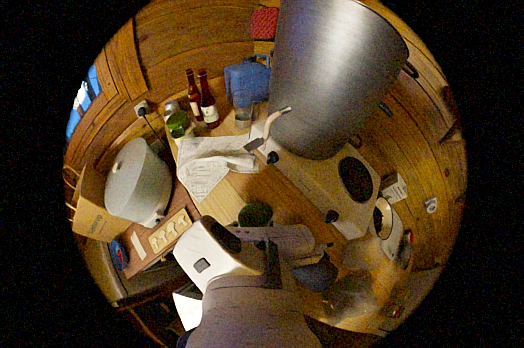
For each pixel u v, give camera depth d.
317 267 0.172
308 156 0.277
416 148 0.165
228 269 0.064
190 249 0.070
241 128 0.434
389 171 0.315
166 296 0.453
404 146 0.214
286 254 0.128
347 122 0.165
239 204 0.302
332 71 0.104
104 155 0.174
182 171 0.314
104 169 0.190
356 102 0.126
